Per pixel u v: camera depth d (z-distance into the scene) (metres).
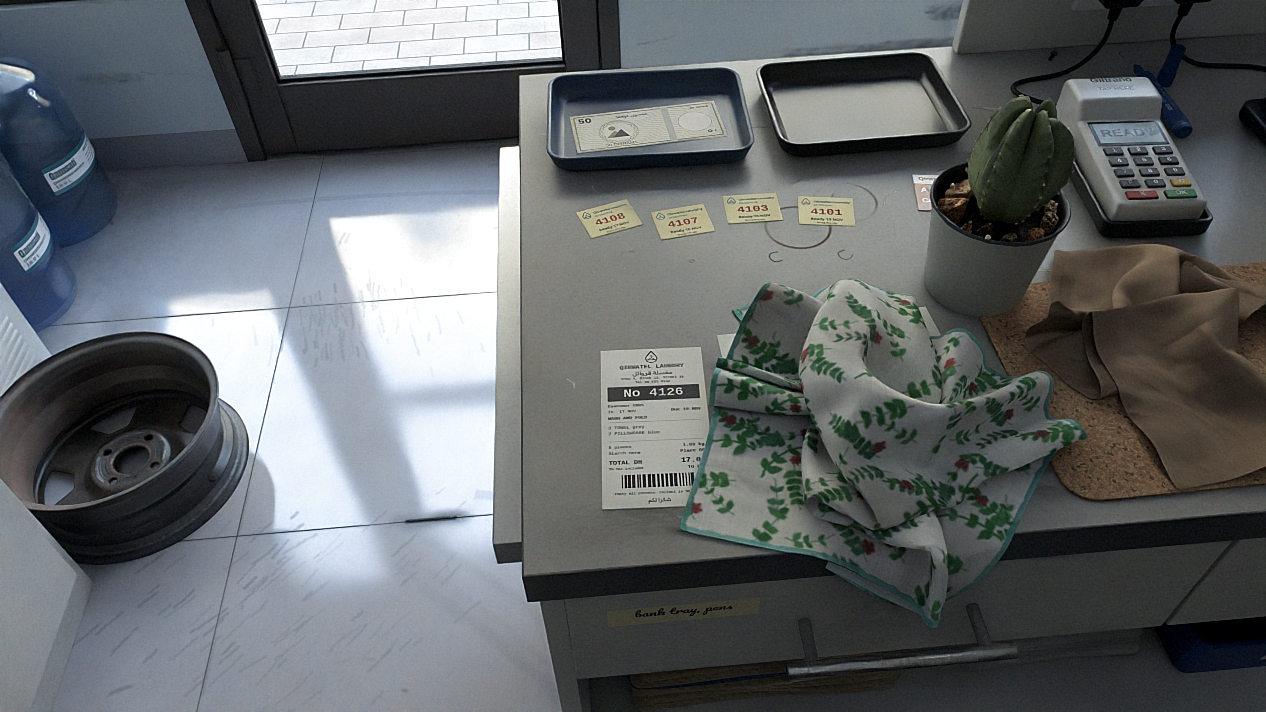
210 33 2.239
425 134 2.497
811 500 0.645
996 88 0.995
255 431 1.893
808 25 2.358
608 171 0.915
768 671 1.000
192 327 2.096
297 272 2.210
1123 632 1.056
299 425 1.901
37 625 1.450
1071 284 0.784
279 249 2.267
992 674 1.067
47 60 2.260
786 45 2.394
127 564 1.696
